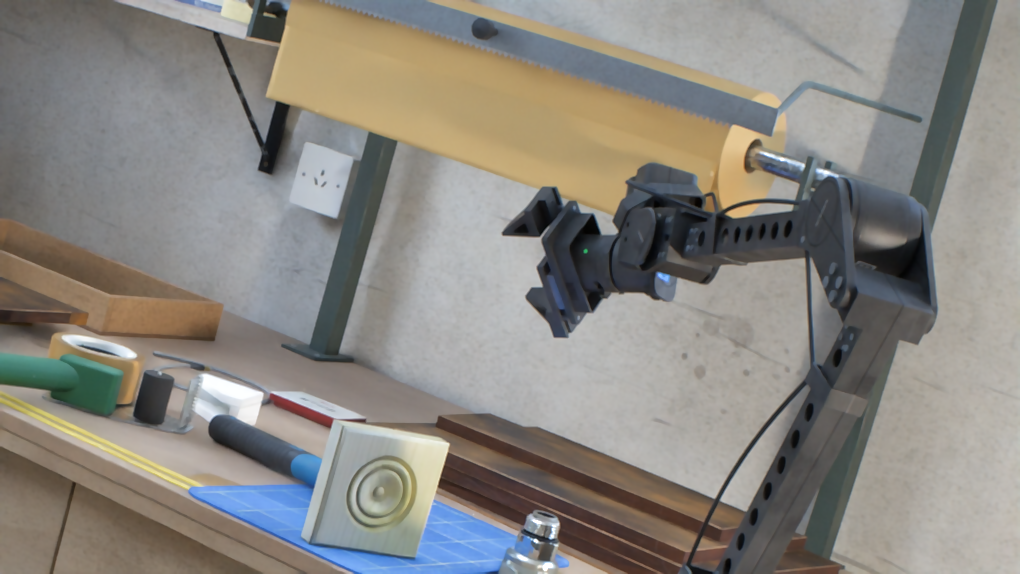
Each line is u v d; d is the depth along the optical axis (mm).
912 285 1836
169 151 3464
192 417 2651
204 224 3429
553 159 2595
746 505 2914
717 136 2467
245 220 3382
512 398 3121
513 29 2594
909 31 2740
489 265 3133
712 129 2471
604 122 2553
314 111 2794
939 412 2746
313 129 3301
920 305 1813
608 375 3029
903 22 2744
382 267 3240
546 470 2628
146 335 3032
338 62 2770
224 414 2568
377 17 2735
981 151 2692
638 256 2249
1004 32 2662
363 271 3260
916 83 2739
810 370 1881
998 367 2695
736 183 2510
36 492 2472
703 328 2940
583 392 3053
